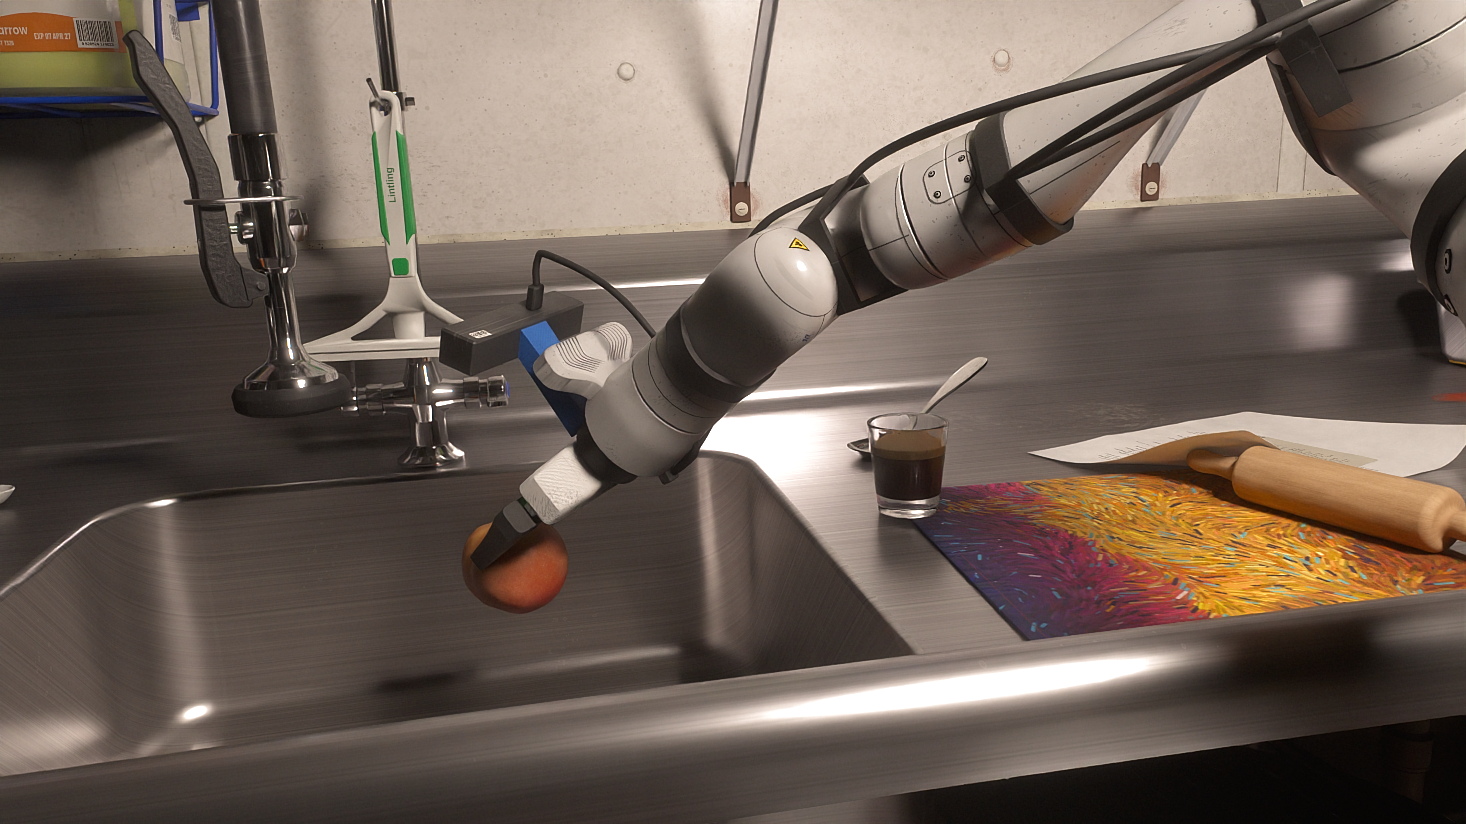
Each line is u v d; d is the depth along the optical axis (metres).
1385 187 0.456
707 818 0.388
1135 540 0.719
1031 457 0.941
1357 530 0.708
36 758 0.755
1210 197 1.316
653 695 0.394
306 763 0.363
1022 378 1.244
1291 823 1.010
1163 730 0.417
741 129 1.132
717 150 1.190
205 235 0.768
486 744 0.373
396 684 1.005
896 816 0.523
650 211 1.190
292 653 0.986
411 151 1.129
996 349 1.234
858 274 0.647
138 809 0.350
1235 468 0.777
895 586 0.663
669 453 0.707
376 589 0.988
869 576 0.681
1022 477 0.882
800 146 1.207
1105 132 0.493
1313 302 1.301
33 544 0.818
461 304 1.107
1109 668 0.413
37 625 0.771
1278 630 0.432
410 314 0.955
